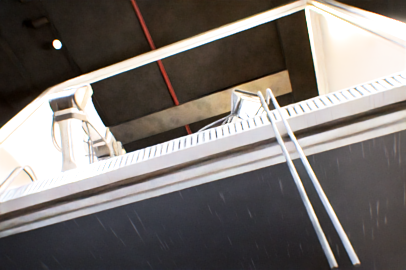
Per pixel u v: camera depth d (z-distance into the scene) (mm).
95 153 1125
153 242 750
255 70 2864
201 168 587
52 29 2663
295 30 2595
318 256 773
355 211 695
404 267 792
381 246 753
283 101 3020
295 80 2817
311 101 571
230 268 797
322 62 1545
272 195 673
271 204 686
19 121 1314
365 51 1051
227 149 581
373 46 982
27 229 672
